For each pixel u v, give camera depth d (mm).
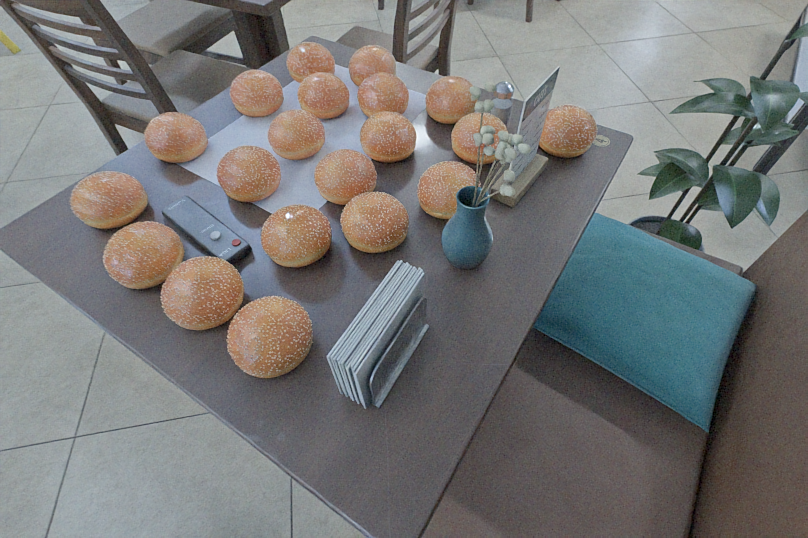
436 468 461
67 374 1344
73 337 1422
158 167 771
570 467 732
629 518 685
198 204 691
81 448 1210
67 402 1290
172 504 1120
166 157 750
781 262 829
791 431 569
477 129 714
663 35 2561
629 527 678
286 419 496
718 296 816
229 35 2683
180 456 1190
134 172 764
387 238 605
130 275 573
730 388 787
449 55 1611
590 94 2209
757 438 633
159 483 1150
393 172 750
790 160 1869
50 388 1318
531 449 750
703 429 765
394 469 462
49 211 709
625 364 766
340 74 948
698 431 763
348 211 614
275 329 494
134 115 1395
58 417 1264
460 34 2629
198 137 759
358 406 503
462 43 2561
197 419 1250
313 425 491
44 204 720
